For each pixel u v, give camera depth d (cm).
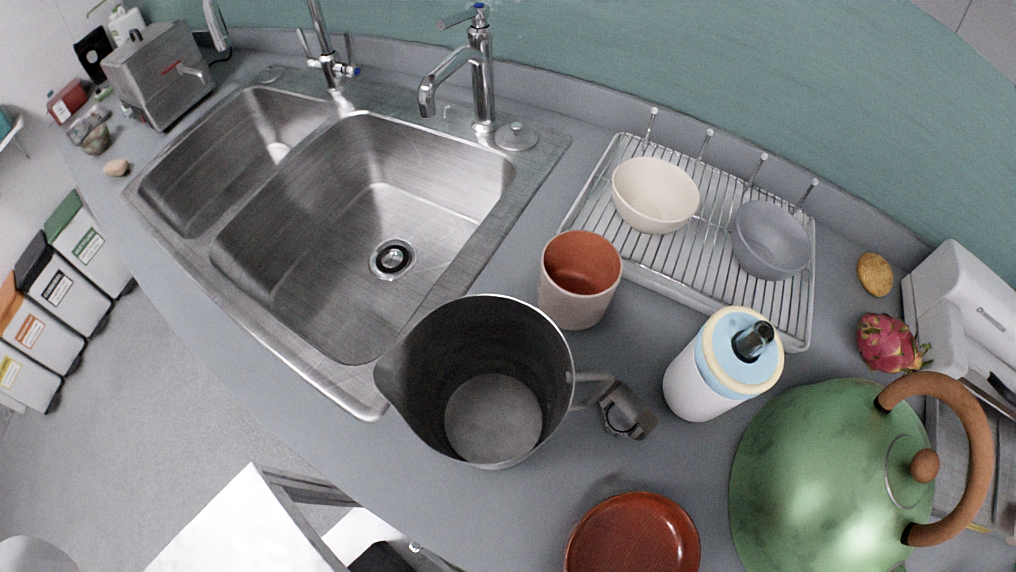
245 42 86.9
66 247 108.1
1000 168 25.7
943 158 32.2
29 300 93.3
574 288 45.6
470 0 55.0
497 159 59.3
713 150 54.5
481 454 35.6
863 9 27.7
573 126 62.3
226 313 43.4
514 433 36.7
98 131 67.9
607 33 49.9
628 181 47.0
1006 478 22.6
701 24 41.9
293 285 65.7
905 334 33.2
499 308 29.7
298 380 39.3
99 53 99.7
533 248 48.8
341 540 88.9
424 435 25.9
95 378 121.3
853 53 32.5
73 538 77.6
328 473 34.1
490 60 50.8
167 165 64.7
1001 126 22.6
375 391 38.7
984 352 30.5
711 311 41.7
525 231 50.2
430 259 68.6
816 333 41.8
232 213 52.7
